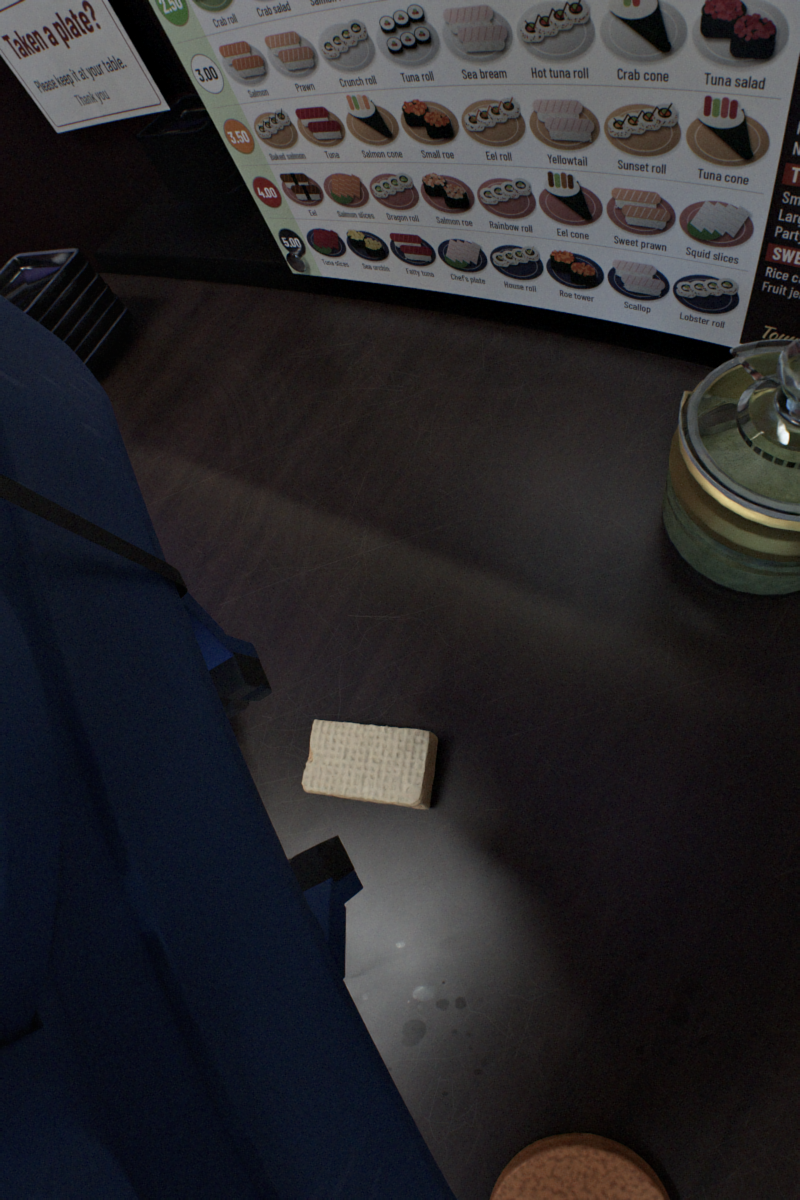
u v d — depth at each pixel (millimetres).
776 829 185
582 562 241
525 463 267
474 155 225
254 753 247
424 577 258
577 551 244
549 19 162
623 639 225
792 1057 158
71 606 77
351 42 199
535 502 258
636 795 202
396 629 252
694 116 170
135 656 85
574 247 245
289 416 321
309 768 223
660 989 176
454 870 208
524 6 161
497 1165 167
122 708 76
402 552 266
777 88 149
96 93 276
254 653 153
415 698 238
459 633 244
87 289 354
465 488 271
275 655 263
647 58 160
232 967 68
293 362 339
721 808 193
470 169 233
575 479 257
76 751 67
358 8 184
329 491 292
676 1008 173
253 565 287
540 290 277
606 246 236
